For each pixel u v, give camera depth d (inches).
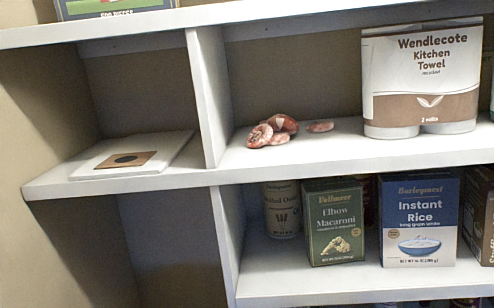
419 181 29.63
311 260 33.35
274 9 23.86
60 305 32.27
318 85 39.33
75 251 35.21
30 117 30.58
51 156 32.87
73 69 37.67
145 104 40.86
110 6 31.05
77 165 32.67
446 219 30.31
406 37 27.29
